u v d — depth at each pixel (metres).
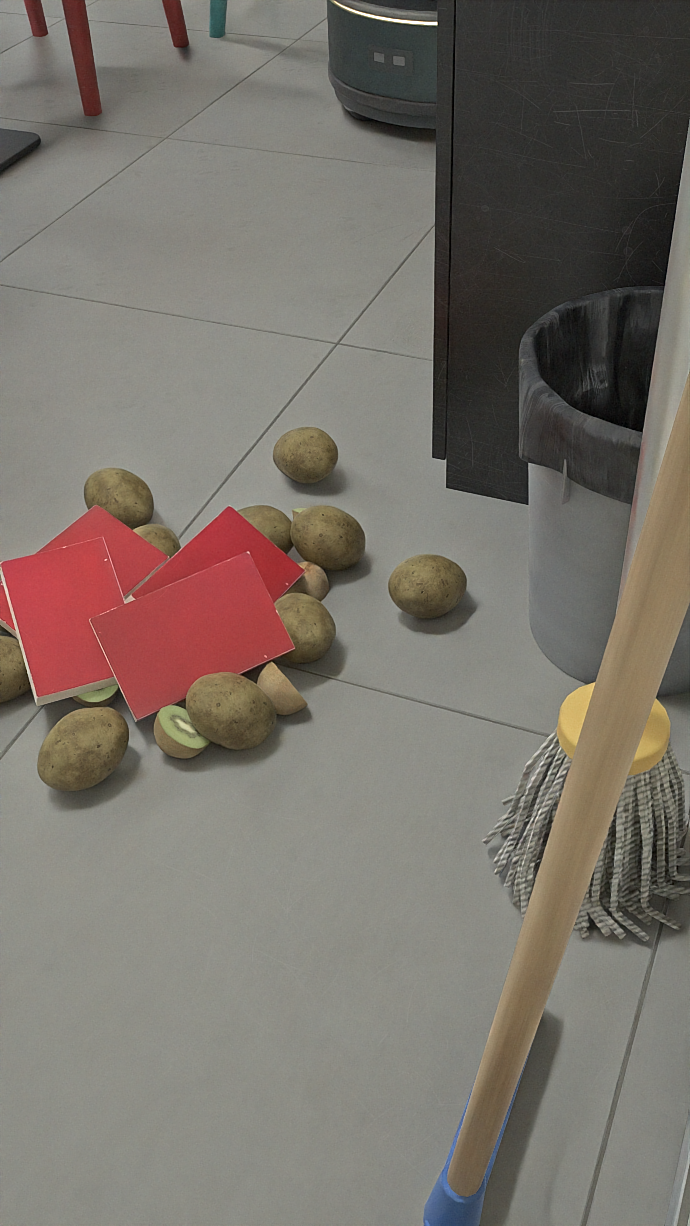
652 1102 0.938
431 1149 0.917
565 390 1.246
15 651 1.263
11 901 1.099
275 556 1.355
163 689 1.221
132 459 1.619
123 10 3.162
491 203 1.277
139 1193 0.901
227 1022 1.002
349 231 2.118
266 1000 1.015
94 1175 0.912
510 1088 0.680
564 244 1.275
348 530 1.385
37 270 2.050
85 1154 0.924
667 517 0.393
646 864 1.003
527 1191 0.891
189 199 2.245
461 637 1.337
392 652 1.323
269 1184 0.902
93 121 2.566
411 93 2.323
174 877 1.112
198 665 1.232
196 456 1.618
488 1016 0.997
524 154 1.230
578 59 1.152
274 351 1.818
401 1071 0.964
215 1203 0.893
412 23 2.246
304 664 1.314
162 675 1.224
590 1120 0.929
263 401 1.714
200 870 1.117
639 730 0.466
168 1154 0.922
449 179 1.280
